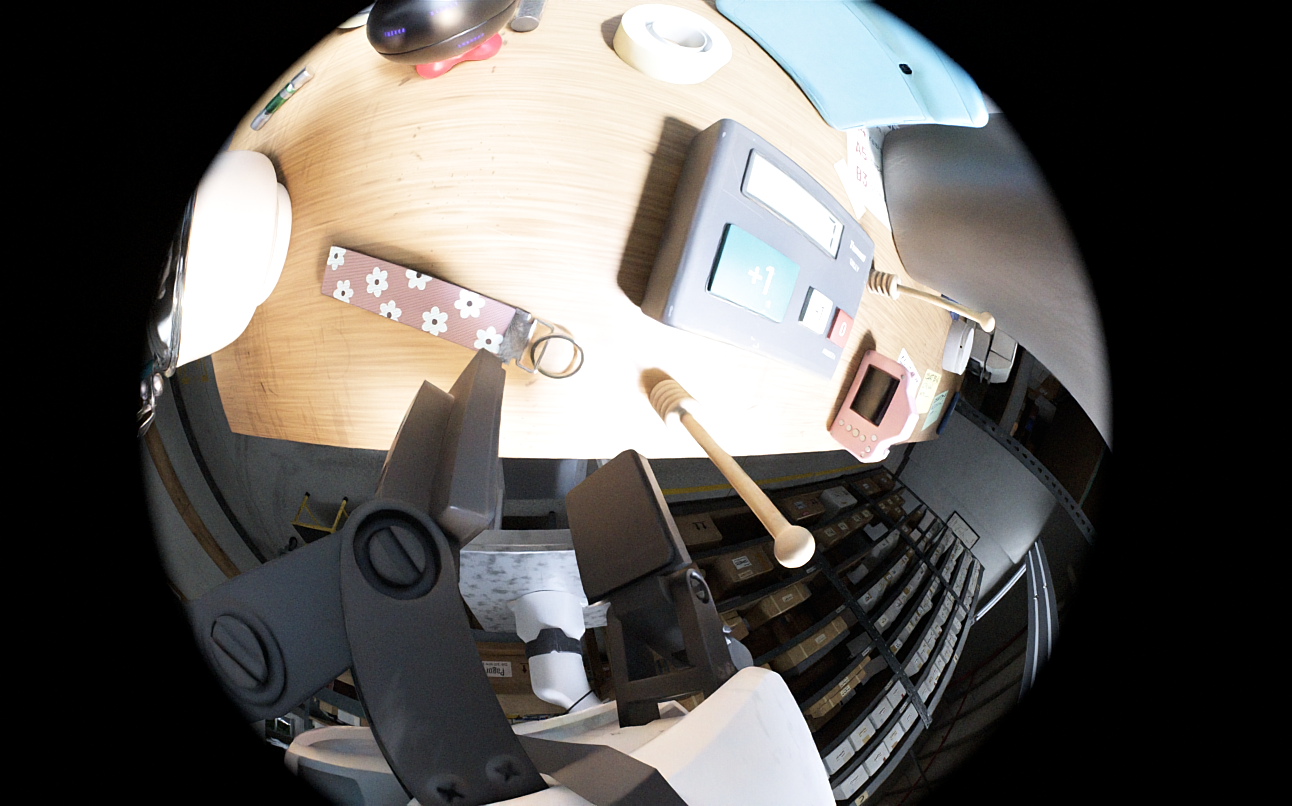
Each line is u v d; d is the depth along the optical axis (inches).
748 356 6.10
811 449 8.78
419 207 2.96
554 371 5.18
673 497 62.36
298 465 32.80
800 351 4.65
